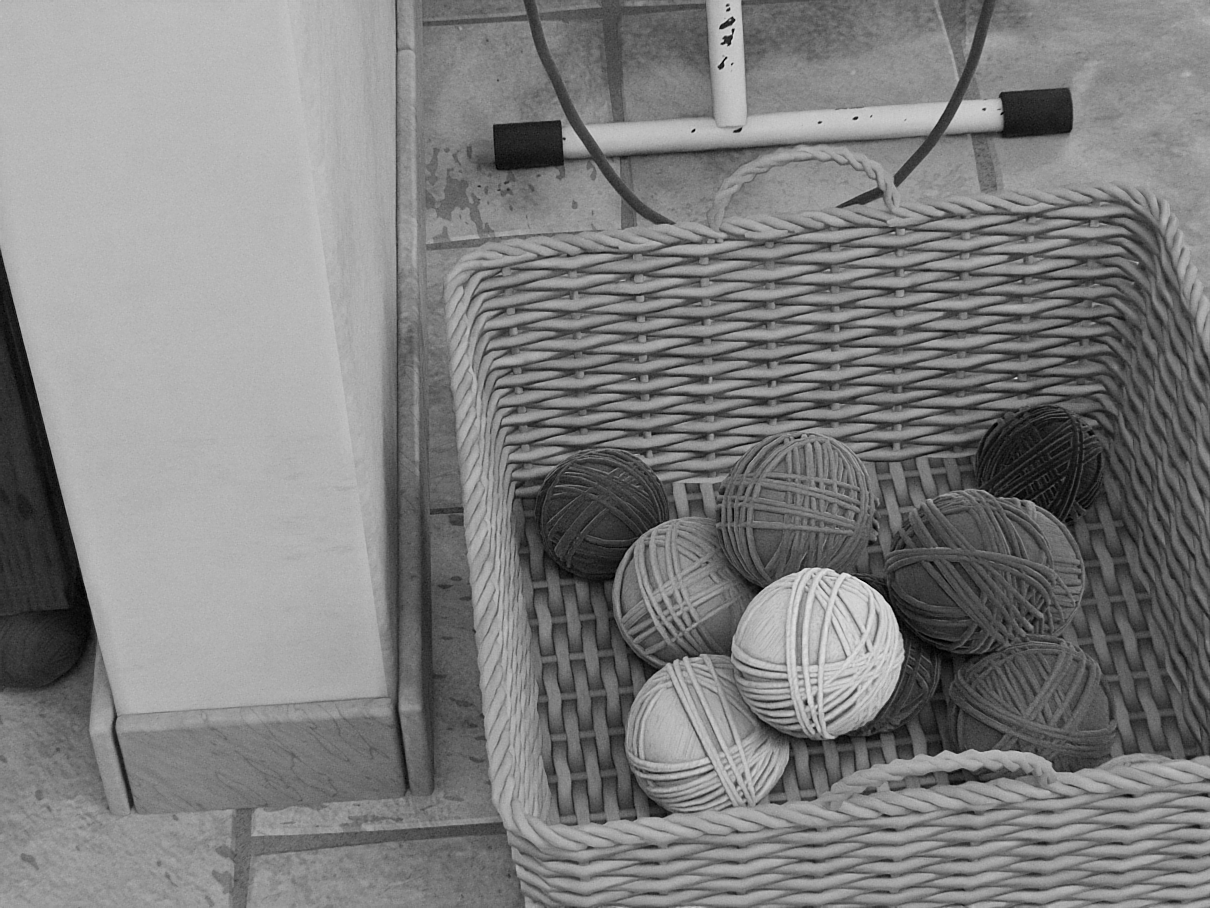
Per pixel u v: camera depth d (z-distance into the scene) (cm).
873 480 171.3
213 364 135.4
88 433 138.2
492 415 164.7
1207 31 200.9
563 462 164.6
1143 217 161.0
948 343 166.9
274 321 133.7
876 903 139.1
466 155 194.7
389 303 167.4
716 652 156.9
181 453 139.5
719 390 167.4
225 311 133.1
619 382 166.8
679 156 193.8
